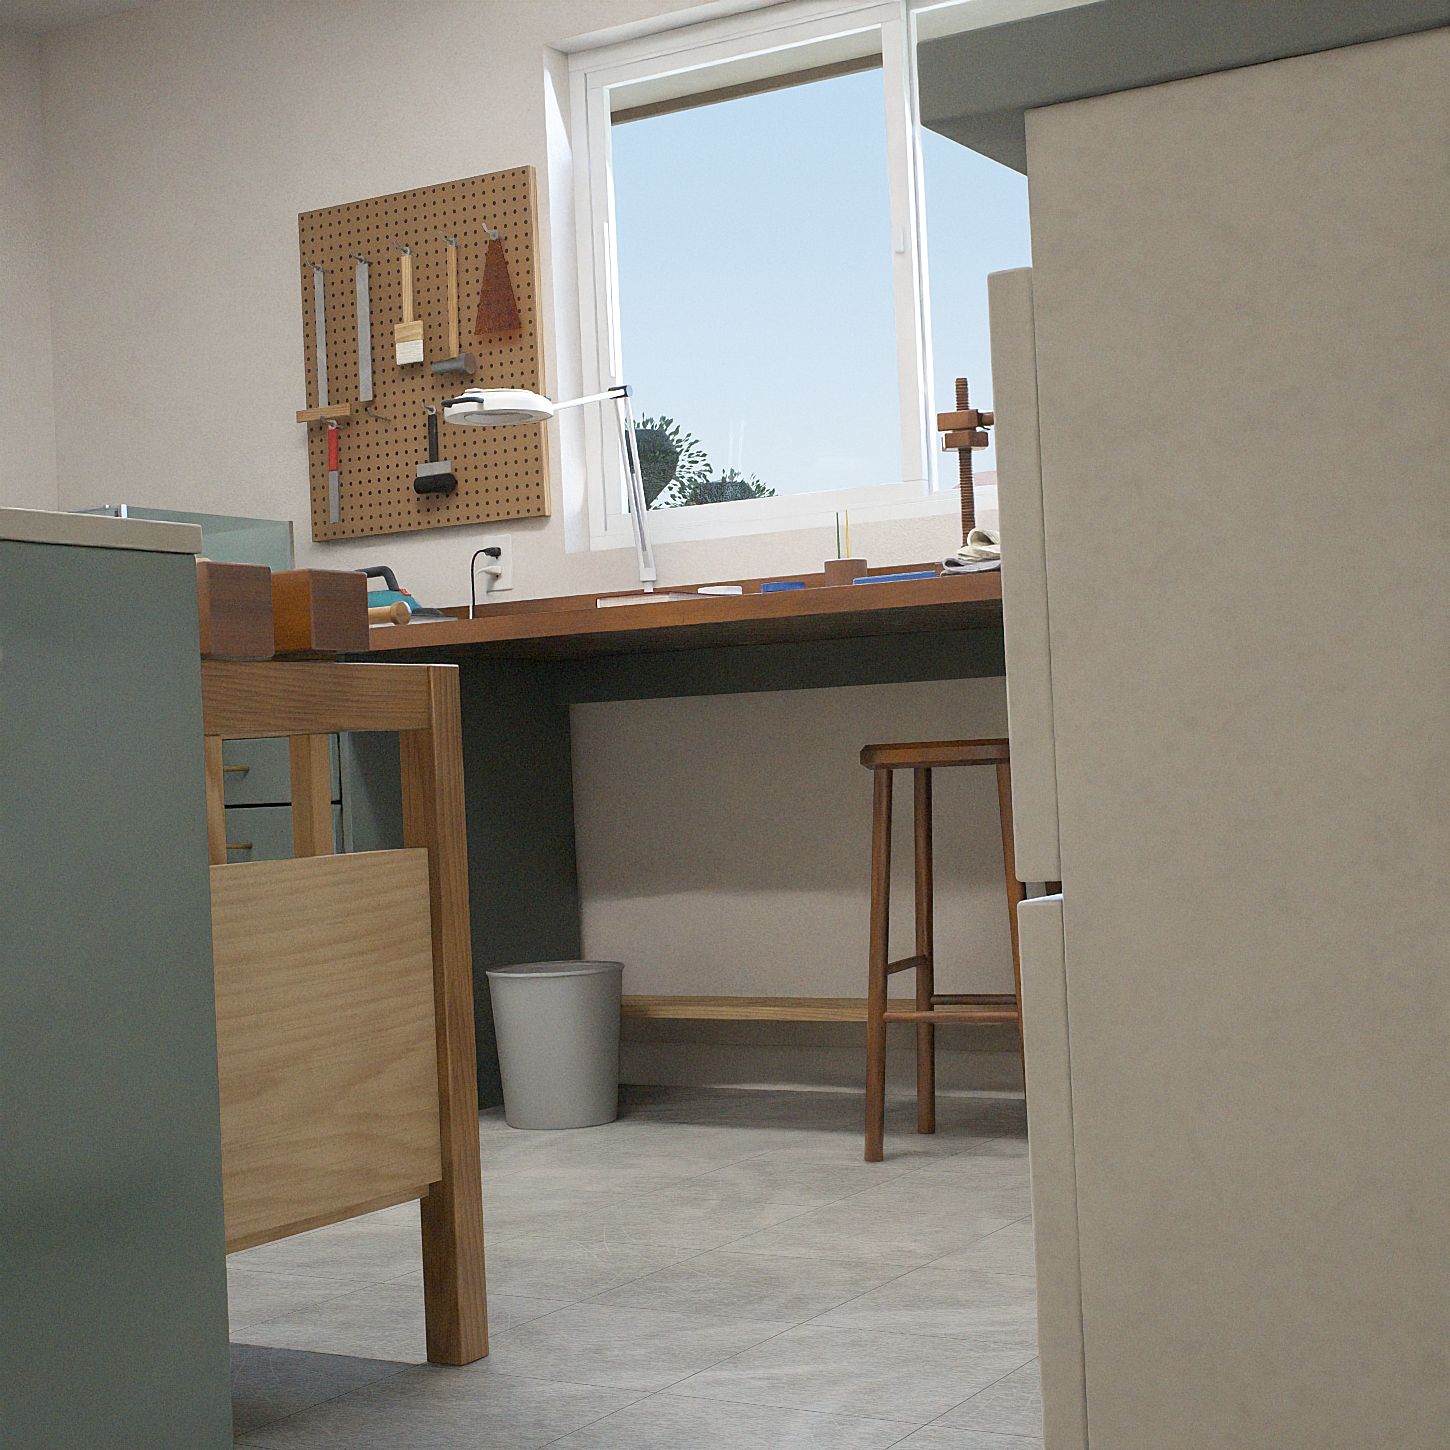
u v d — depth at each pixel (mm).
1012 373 852
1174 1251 819
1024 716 851
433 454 4849
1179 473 815
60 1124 1821
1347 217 784
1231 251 805
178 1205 1926
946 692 4323
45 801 1823
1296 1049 796
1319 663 790
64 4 5320
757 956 4537
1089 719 833
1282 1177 799
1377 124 778
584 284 4839
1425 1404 774
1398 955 778
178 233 5303
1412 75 772
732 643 4360
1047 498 841
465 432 4856
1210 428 809
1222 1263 810
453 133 4898
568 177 4836
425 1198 2528
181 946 1943
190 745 1964
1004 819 3592
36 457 5459
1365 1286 784
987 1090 4275
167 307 5323
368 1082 2418
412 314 4880
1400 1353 779
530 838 4592
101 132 5425
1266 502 799
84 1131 1842
